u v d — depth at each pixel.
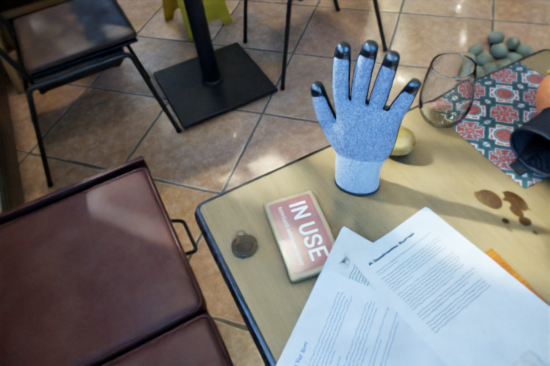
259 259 0.613
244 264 0.610
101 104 2.046
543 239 0.592
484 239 0.600
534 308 0.532
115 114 1.989
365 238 0.619
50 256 0.988
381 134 0.571
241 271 0.604
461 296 0.550
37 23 1.620
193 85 2.031
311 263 0.589
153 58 2.248
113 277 0.939
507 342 0.510
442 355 0.507
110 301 0.904
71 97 2.102
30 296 0.932
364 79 0.523
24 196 1.720
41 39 1.547
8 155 1.758
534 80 0.794
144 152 1.814
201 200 1.624
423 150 0.713
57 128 1.965
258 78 2.019
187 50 2.265
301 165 0.718
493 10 2.241
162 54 2.264
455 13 2.252
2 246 1.026
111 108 2.020
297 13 2.396
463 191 0.654
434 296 0.553
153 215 1.044
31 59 1.476
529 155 0.667
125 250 0.980
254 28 2.340
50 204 1.122
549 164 0.650
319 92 0.574
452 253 0.590
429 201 0.649
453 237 0.606
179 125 1.901
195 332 0.853
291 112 1.887
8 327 0.890
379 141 0.582
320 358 0.518
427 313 0.540
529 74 0.806
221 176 1.690
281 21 2.359
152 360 0.825
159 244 0.987
